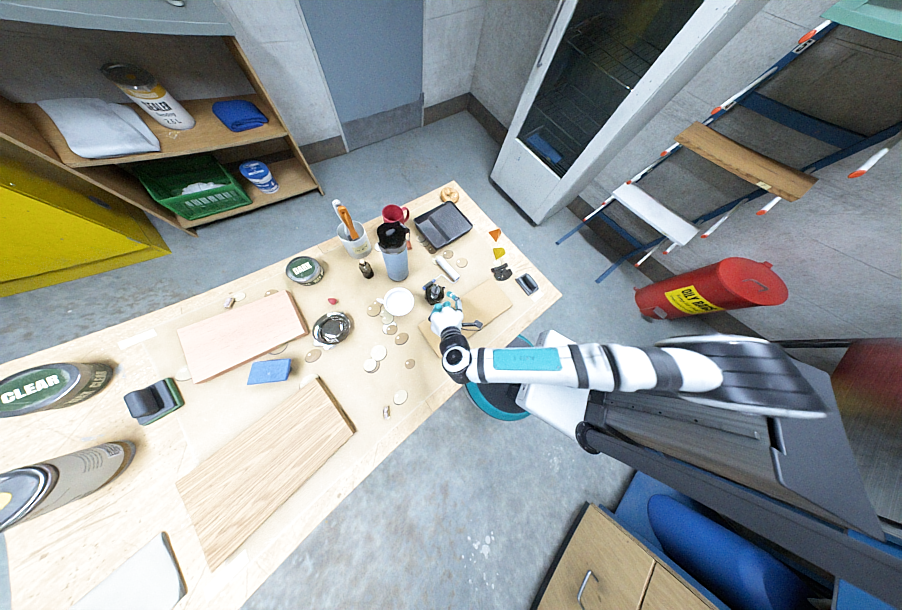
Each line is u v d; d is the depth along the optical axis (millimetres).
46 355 568
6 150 1208
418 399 623
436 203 904
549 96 1735
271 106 1310
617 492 1395
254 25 1331
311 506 518
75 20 918
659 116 1524
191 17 1010
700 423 472
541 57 1350
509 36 1941
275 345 602
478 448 1359
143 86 1155
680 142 1256
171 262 1512
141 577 465
